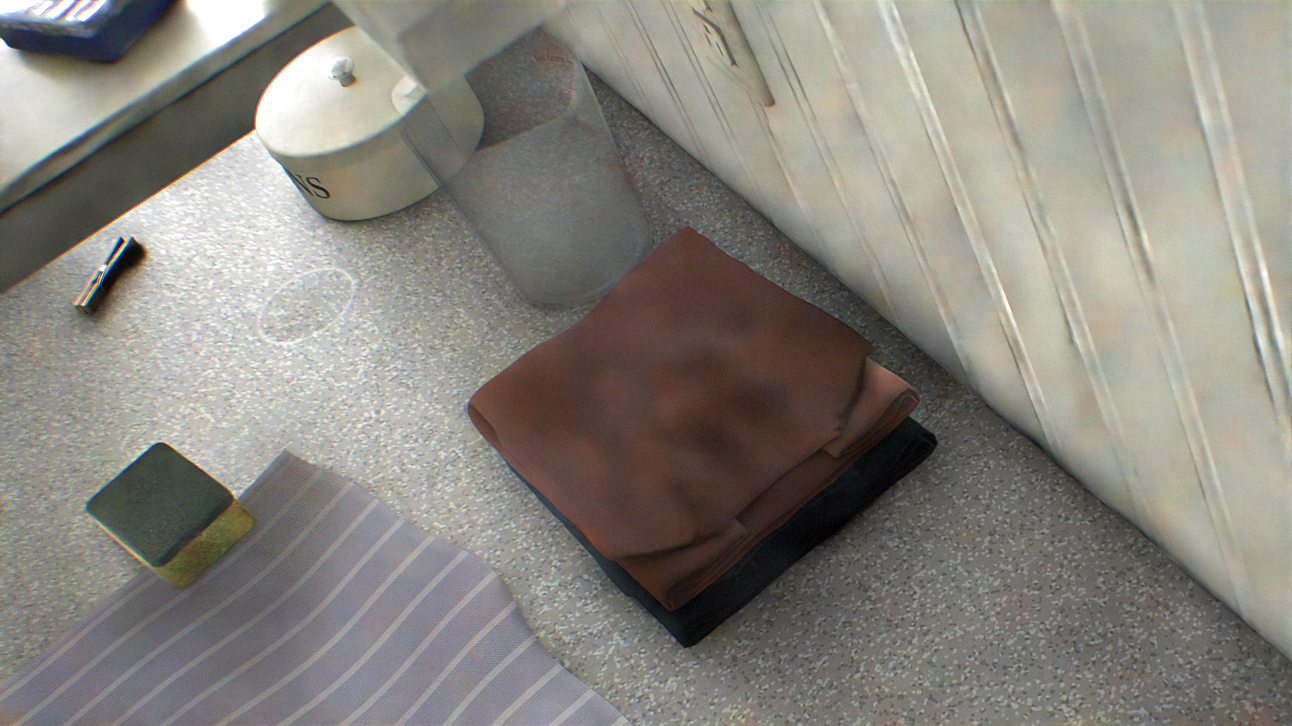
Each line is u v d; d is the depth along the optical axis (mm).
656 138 1438
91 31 1691
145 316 1477
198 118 1699
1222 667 1021
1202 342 847
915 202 1058
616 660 1138
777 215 1329
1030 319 1022
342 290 1429
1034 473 1138
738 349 1200
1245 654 1022
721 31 1138
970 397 1190
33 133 1678
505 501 1246
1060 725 1026
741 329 1212
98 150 1671
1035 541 1107
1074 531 1103
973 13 826
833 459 1138
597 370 1231
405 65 571
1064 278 940
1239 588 1018
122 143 1675
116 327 1478
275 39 1705
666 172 1409
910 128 987
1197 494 979
